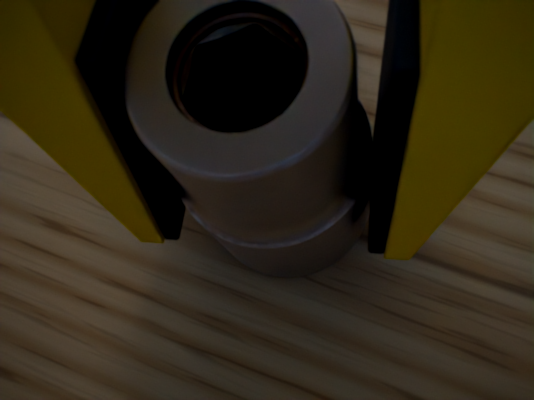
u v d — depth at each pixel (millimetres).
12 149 95
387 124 52
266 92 67
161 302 85
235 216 59
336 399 78
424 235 67
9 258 90
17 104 53
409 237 68
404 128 52
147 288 86
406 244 69
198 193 55
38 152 94
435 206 61
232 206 55
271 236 64
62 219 91
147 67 51
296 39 52
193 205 66
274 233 64
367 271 82
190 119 51
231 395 80
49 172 93
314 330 81
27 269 89
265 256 69
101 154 59
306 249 68
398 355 79
